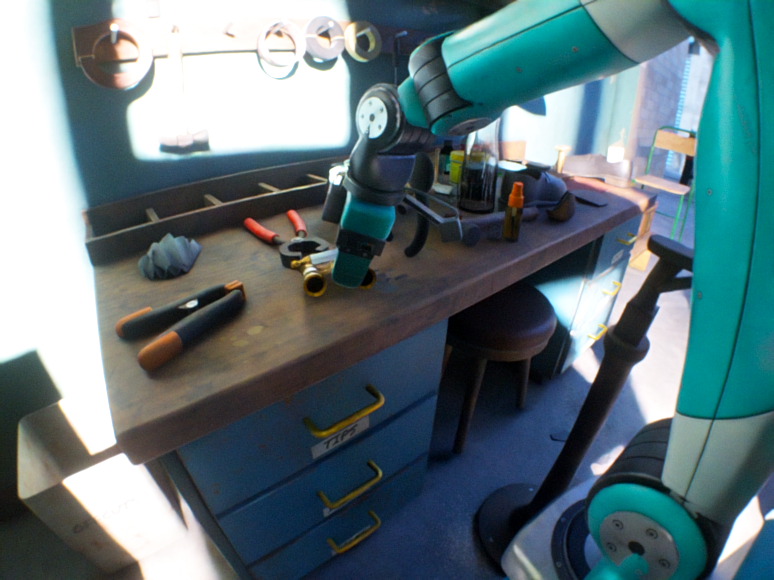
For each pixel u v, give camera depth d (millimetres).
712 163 141
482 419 1080
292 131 823
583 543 300
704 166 147
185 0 556
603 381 506
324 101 837
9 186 502
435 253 583
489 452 975
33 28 417
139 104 598
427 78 286
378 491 655
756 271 131
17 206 524
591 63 188
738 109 118
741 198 130
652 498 197
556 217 739
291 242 567
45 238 580
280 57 725
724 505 162
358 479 588
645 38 155
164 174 687
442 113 287
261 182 814
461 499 856
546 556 294
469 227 585
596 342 1390
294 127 822
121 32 482
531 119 1380
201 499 412
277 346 383
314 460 491
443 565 714
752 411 142
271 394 363
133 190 660
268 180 823
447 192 804
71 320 670
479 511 824
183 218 632
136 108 597
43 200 553
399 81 938
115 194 640
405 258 566
